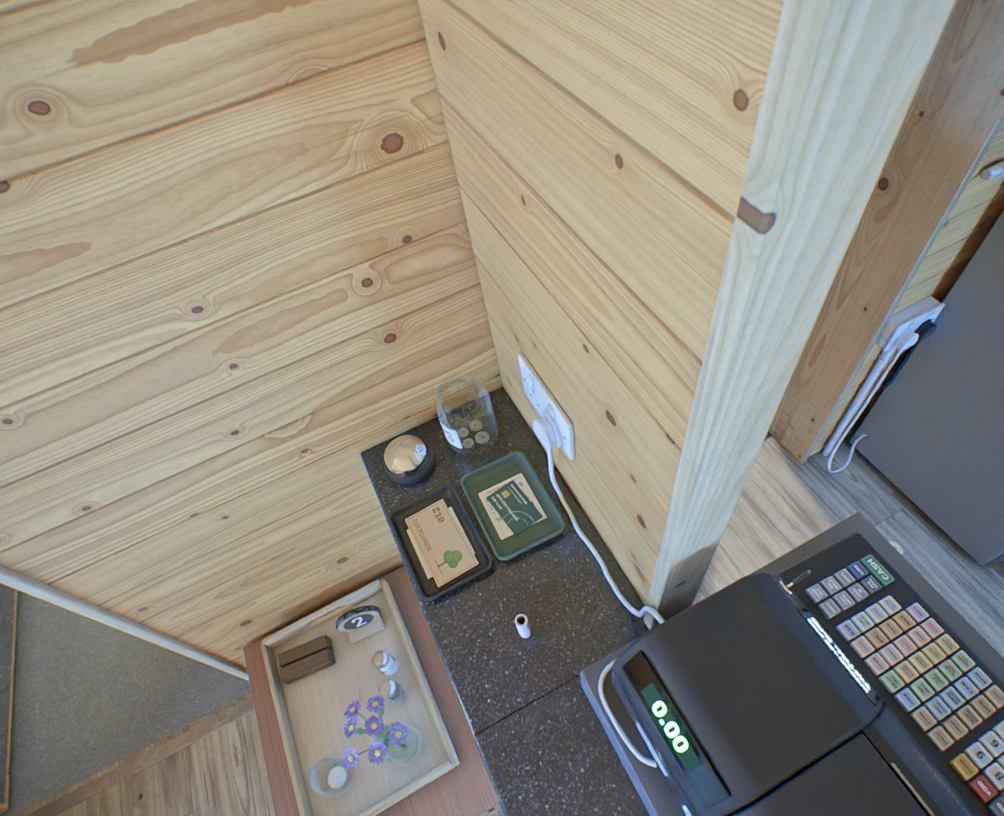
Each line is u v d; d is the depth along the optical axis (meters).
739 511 1.830
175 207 0.600
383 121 0.632
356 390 0.907
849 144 0.234
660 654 0.533
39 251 0.573
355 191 0.675
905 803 0.449
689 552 0.579
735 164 0.268
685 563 0.603
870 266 1.314
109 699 1.728
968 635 0.643
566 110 0.391
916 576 0.685
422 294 0.829
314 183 0.647
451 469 0.975
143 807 1.551
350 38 0.562
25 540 0.828
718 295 0.300
